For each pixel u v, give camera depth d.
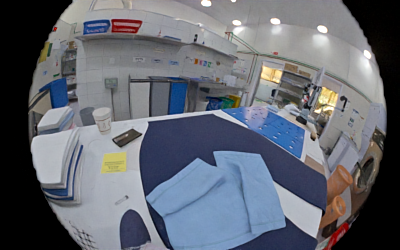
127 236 0.068
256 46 3.681
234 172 0.297
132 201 0.160
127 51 1.275
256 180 0.277
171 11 2.802
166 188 0.202
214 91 2.046
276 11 2.021
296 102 2.967
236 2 2.298
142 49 1.415
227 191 0.234
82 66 0.864
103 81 1.227
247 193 0.219
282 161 0.373
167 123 0.465
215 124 0.556
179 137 0.399
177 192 0.199
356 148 0.859
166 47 1.647
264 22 3.030
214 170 0.286
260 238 0.124
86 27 0.544
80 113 1.008
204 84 1.791
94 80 1.110
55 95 0.783
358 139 1.172
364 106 0.931
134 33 0.985
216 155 0.352
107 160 0.218
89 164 0.179
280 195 0.233
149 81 1.388
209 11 3.294
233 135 0.494
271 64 6.423
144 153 0.288
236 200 0.213
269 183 0.271
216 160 0.331
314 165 0.362
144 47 1.418
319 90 0.779
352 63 1.034
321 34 1.629
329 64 1.792
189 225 0.146
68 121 0.193
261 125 0.676
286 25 2.489
